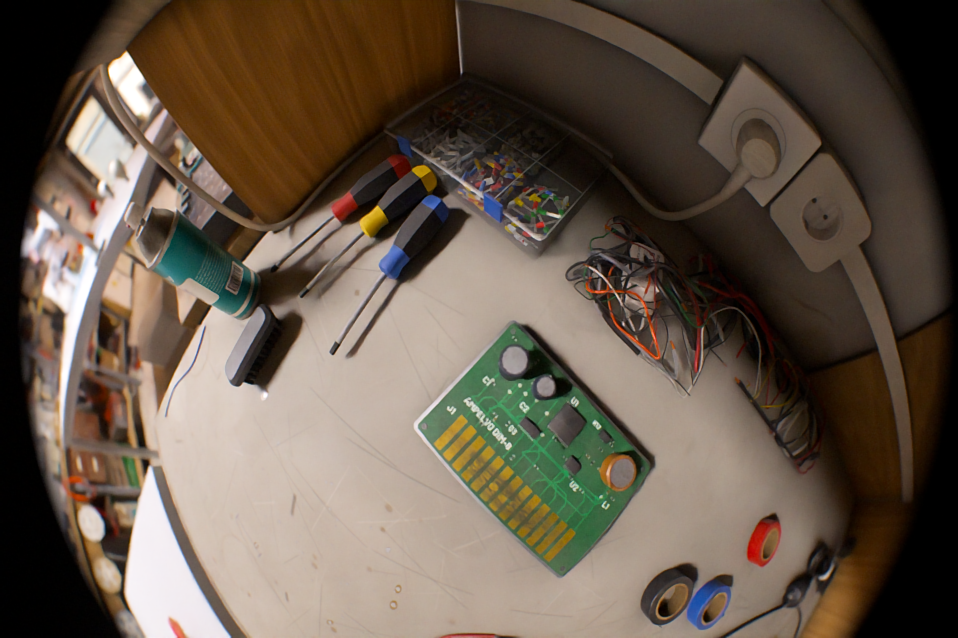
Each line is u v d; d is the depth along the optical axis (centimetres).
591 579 15.8
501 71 30.2
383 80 25.7
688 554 15.4
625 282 20.5
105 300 75.3
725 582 13.3
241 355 18.9
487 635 14.1
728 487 17.1
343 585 15.4
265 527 16.5
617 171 27.9
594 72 22.1
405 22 21.6
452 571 16.5
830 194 7.9
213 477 17.4
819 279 13.9
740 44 9.2
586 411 19.1
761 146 10.0
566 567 15.2
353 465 19.2
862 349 9.8
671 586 13.3
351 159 29.6
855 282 8.9
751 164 11.4
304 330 23.0
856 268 8.4
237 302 21.3
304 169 25.5
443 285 24.2
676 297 20.0
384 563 16.5
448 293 24.0
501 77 31.1
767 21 5.7
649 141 23.5
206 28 6.6
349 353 22.3
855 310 10.1
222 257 18.5
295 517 17.3
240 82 12.9
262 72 14.1
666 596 14.2
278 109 18.2
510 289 24.0
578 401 19.4
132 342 103.4
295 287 24.6
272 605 13.2
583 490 17.2
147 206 170.5
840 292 11.6
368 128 29.2
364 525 17.6
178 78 7.2
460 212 26.8
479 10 23.6
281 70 15.6
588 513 16.6
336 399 21.0
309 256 25.7
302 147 23.5
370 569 16.2
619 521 17.4
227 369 18.5
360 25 18.3
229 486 17.4
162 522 13.9
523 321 23.1
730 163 15.0
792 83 7.4
